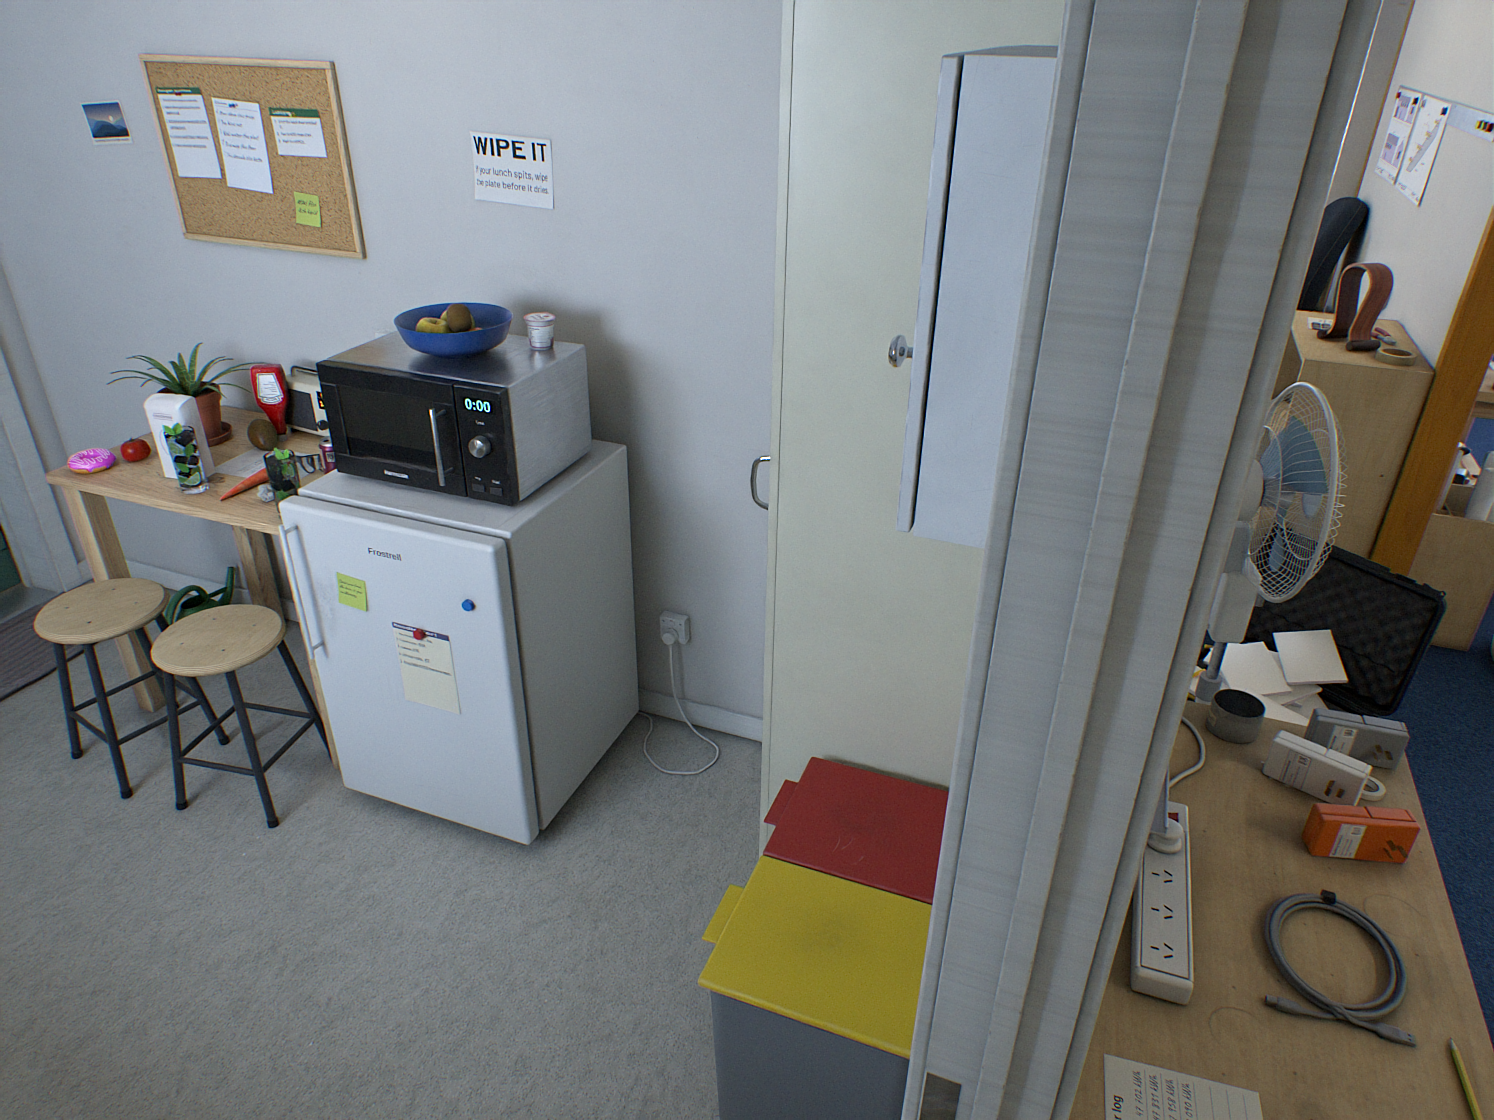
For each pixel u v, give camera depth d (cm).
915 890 165.0
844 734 193.7
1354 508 292.1
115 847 239.8
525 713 225.0
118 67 255.7
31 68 266.1
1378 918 119.2
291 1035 196.9
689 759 271.4
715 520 251.8
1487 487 302.8
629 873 235.3
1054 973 70.8
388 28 224.1
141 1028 197.7
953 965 74.1
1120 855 65.2
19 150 280.9
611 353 241.0
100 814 249.4
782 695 194.9
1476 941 221.8
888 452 163.7
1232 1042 104.4
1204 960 113.5
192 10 240.3
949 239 91.6
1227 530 53.1
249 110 245.5
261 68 239.2
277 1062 191.9
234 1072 189.9
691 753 273.6
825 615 182.7
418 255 248.4
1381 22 504.8
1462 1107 98.6
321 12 228.3
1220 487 52.3
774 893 164.0
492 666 213.0
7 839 241.5
